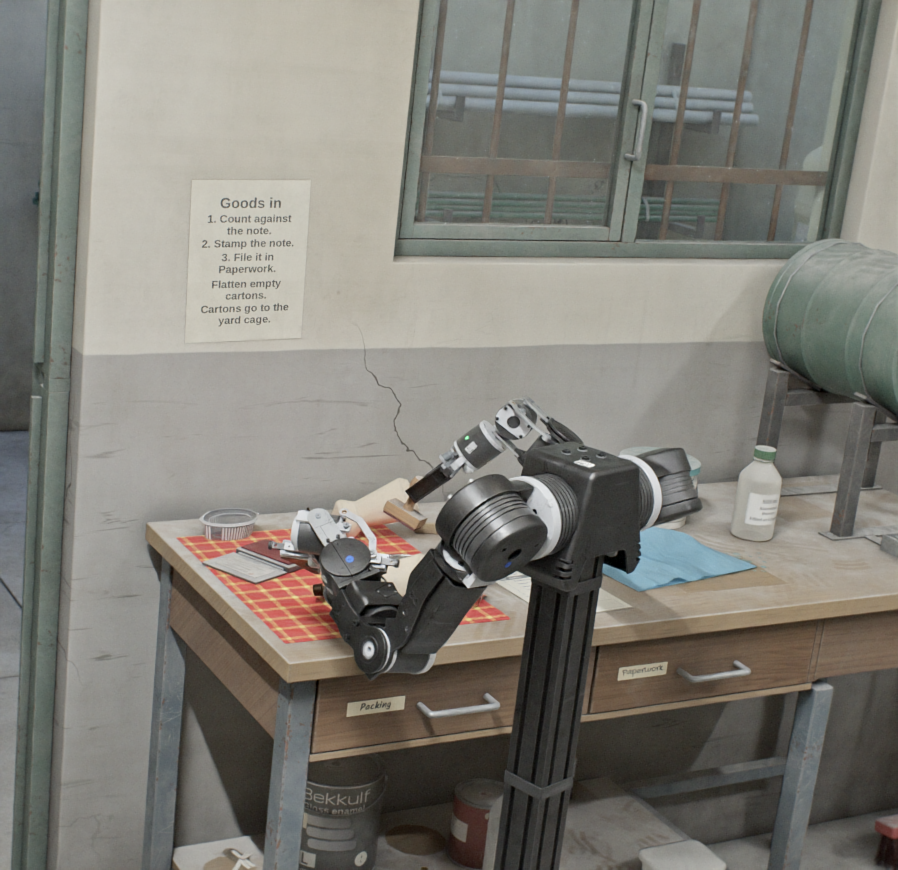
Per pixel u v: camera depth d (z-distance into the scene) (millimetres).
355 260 2856
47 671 2880
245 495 2893
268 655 2376
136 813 2982
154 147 2635
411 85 2862
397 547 2801
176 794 2905
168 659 2815
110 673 2875
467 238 3006
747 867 3606
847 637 2859
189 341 2759
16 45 5641
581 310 3101
